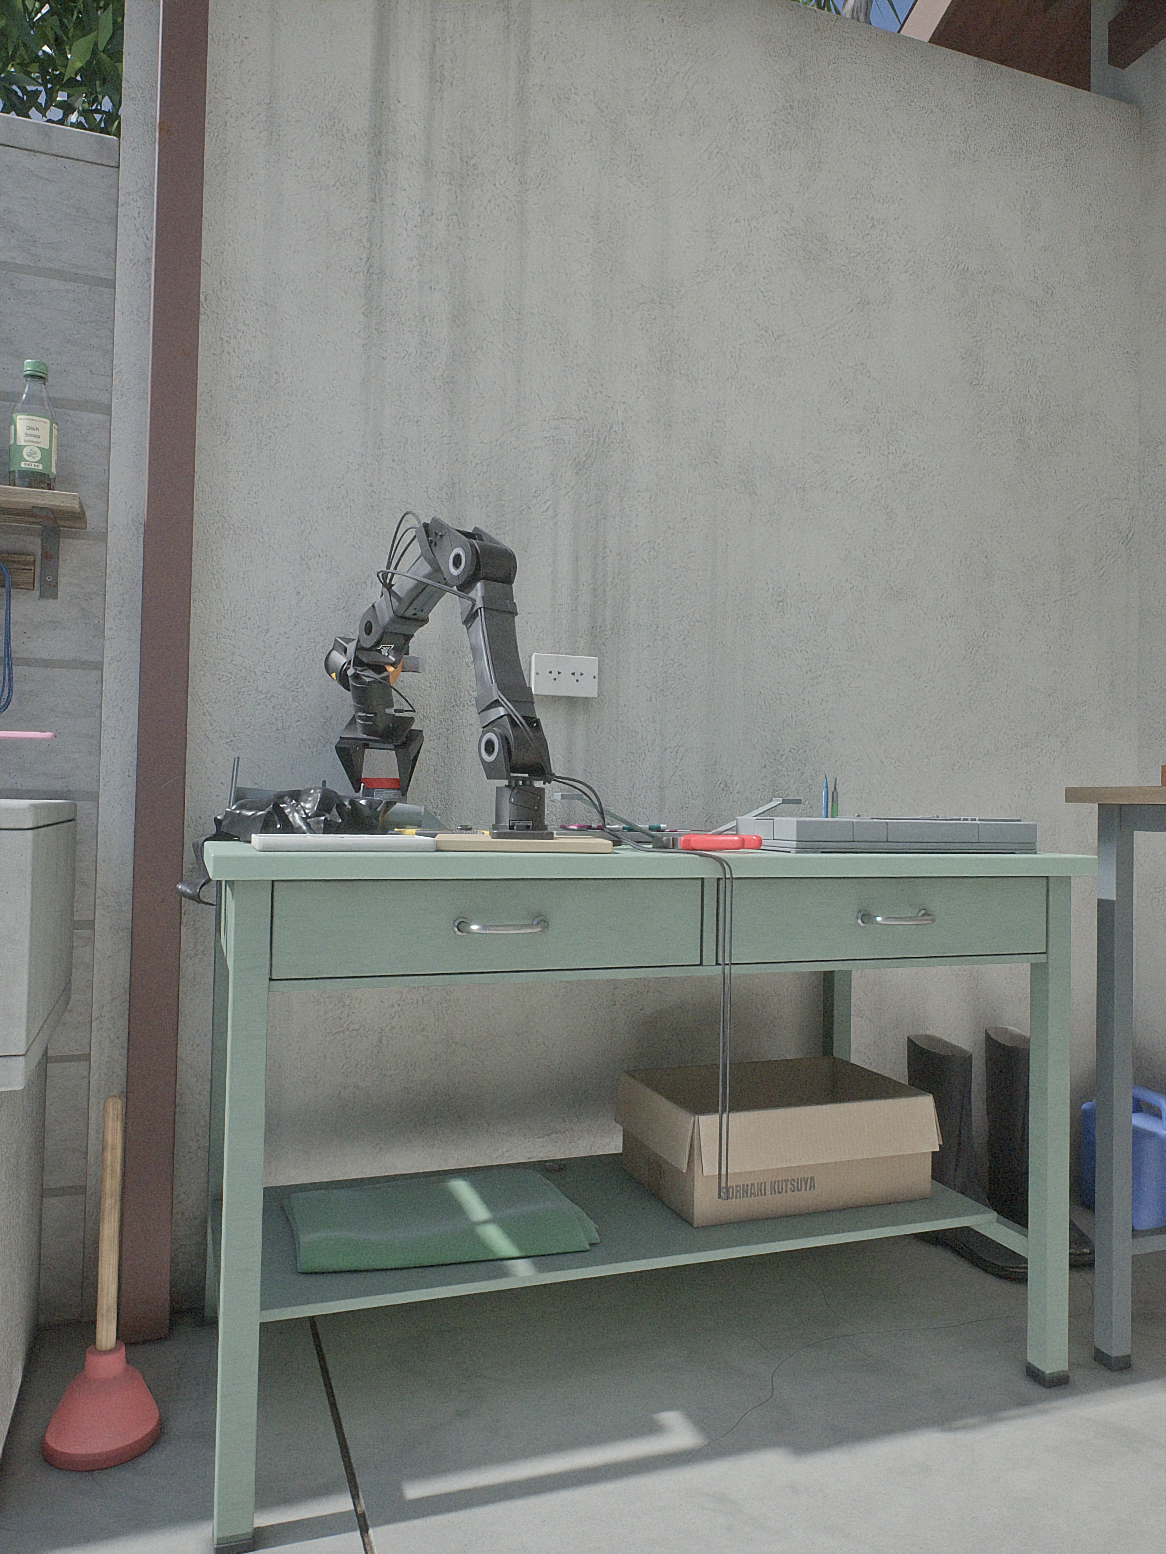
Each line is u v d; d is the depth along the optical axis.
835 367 2.215
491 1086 1.942
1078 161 2.442
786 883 1.446
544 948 1.330
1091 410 2.441
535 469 1.993
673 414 2.090
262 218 1.837
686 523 2.094
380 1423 1.449
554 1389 1.542
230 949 1.229
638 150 2.076
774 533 2.159
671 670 2.077
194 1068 1.774
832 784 2.193
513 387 1.982
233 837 1.537
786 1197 1.651
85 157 1.743
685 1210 1.624
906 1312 1.800
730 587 2.124
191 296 1.706
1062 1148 1.589
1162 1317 1.800
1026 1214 2.099
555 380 2.009
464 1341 1.674
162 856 1.675
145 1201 1.657
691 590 2.095
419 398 1.922
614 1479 1.339
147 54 1.780
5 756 1.691
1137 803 1.589
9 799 1.665
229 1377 1.194
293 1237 1.537
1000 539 2.348
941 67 2.320
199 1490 1.302
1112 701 2.444
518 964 1.318
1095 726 2.426
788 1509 1.288
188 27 1.713
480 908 1.304
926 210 2.299
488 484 1.962
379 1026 1.877
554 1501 1.294
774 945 1.438
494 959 1.308
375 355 1.897
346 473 1.876
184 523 1.696
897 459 2.262
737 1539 1.233
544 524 1.997
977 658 2.321
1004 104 2.375
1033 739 2.367
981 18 2.788
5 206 1.706
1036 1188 1.599
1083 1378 1.600
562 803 1.998
